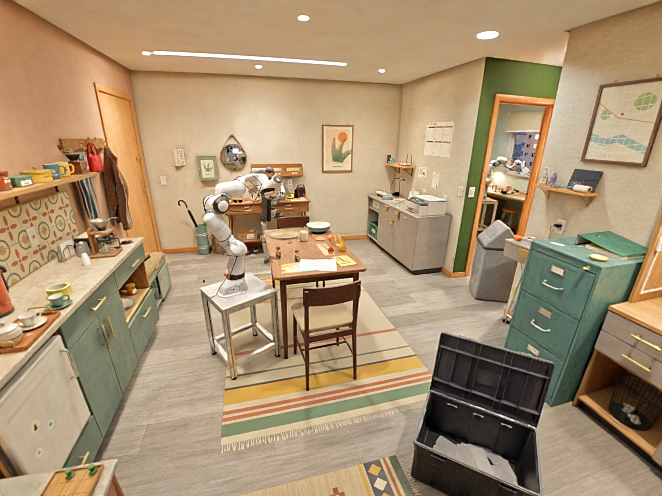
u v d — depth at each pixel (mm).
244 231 4477
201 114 4050
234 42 2636
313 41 2607
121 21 2110
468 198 3503
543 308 1959
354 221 5187
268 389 2089
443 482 1441
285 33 2410
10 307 1359
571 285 1765
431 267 3920
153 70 3682
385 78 4148
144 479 1503
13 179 1474
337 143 4647
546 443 1710
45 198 1971
